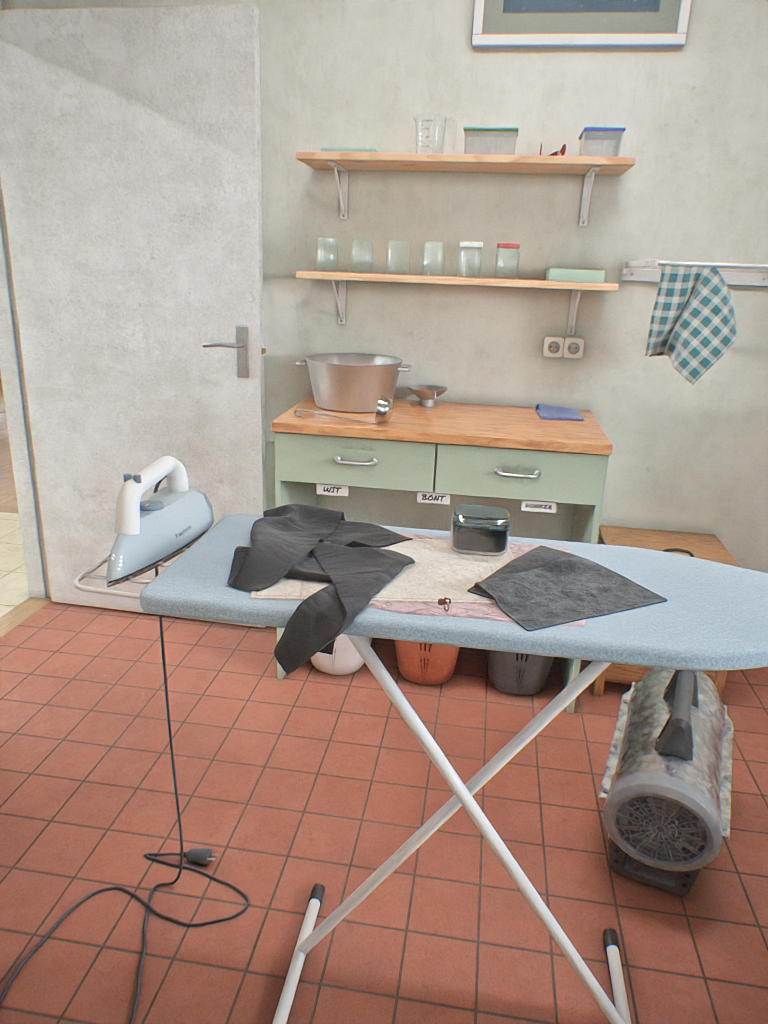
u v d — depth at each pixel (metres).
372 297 2.498
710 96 2.171
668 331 2.159
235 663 2.527
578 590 1.063
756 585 1.117
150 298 2.449
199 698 2.317
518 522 2.666
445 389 2.490
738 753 2.148
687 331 2.116
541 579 1.087
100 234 2.414
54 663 2.484
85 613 2.840
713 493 2.528
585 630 0.955
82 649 2.579
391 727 2.207
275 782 1.954
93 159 2.343
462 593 1.043
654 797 1.612
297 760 2.044
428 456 2.125
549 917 1.258
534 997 1.401
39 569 2.910
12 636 2.648
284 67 2.320
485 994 1.403
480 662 2.594
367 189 2.394
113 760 2.016
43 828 1.767
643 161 2.249
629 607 1.021
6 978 1.398
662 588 1.093
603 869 1.709
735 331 2.094
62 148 2.351
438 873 1.680
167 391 2.541
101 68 2.254
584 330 2.427
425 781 1.980
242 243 2.337
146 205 2.357
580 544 1.259
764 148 2.191
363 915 1.564
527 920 1.567
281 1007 1.338
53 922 1.519
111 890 1.602
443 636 0.952
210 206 2.320
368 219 2.422
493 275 2.417
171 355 2.497
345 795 1.916
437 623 0.959
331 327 2.551
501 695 2.396
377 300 2.499
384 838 1.777
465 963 1.464
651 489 2.556
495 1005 1.383
